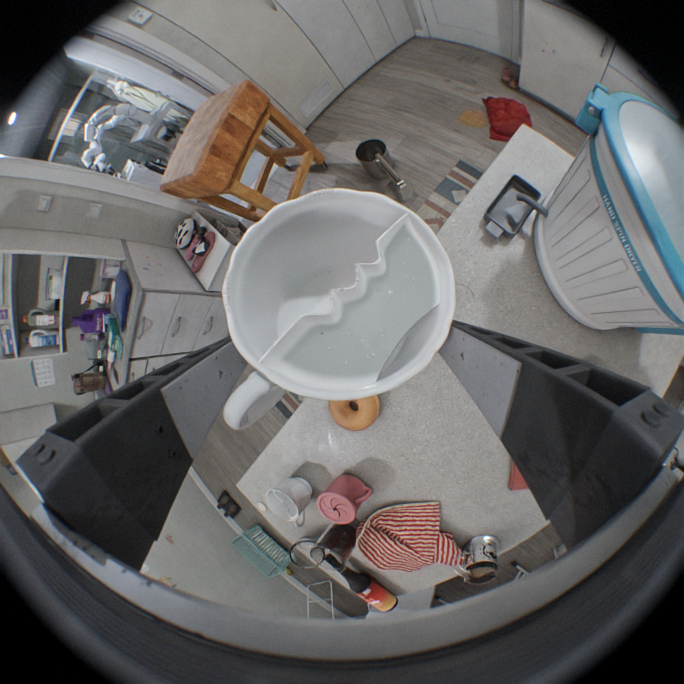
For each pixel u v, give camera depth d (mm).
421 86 1055
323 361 89
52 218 528
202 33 354
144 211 1059
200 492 2202
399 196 1251
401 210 96
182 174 735
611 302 169
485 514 370
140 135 1165
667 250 54
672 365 171
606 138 63
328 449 501
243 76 775
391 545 411
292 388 81
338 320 90
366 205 102
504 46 554
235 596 1394
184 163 735
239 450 1943
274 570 1823
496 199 316
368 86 1209
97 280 1049
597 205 119
